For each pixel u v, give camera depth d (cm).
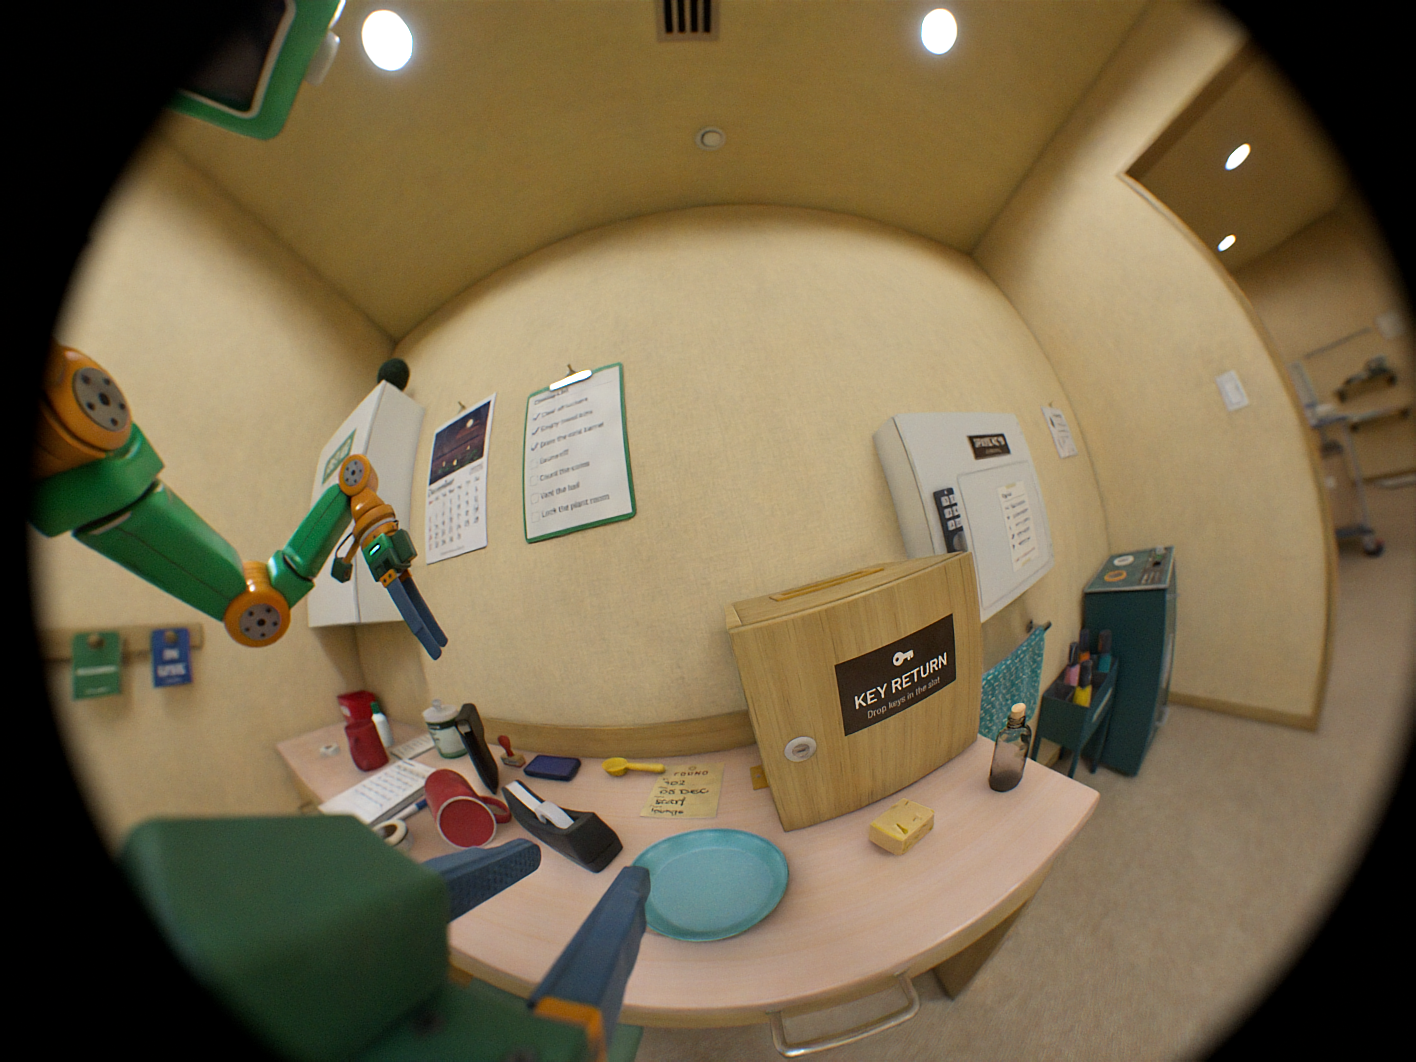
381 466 33.5
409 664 38.1
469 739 22.7
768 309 57.6
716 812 24.8
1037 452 58.3
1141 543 38.1
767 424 52.4
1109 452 51.0
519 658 43.0
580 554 47.1
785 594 38.0
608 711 42.9
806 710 21.7
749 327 56.2
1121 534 49.3
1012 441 45.8
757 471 50.9
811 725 21.4
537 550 46.6
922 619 23.3
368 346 37.2
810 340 56.5
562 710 42.0
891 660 22.6
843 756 20.9
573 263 60.0
